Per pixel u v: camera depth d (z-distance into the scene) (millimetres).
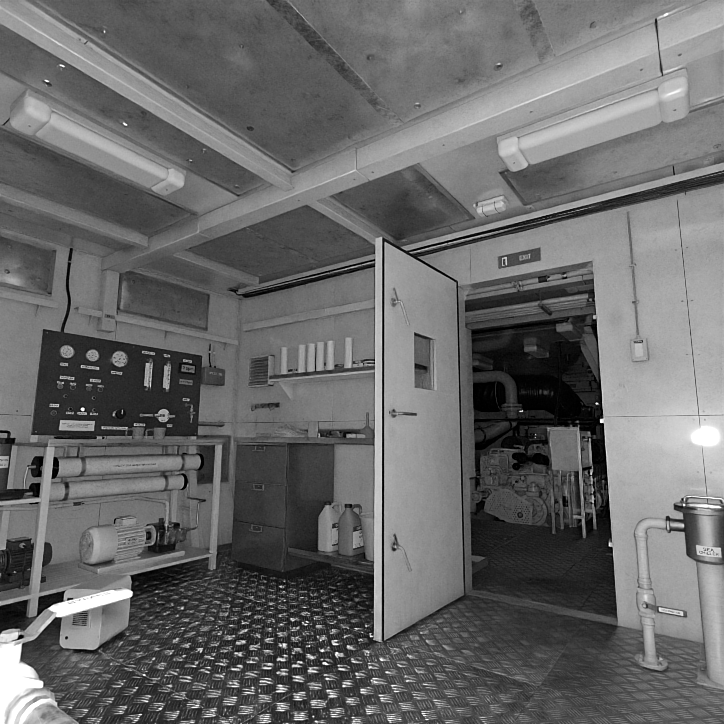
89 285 3365
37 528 2500
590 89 1612
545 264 2841
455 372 2972
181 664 1944
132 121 1912
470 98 1806
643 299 2514
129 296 3571
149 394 3380
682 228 2453
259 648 2097
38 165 2223
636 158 2127
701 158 2178
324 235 2972
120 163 2092
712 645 1839
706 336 2334
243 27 1464
